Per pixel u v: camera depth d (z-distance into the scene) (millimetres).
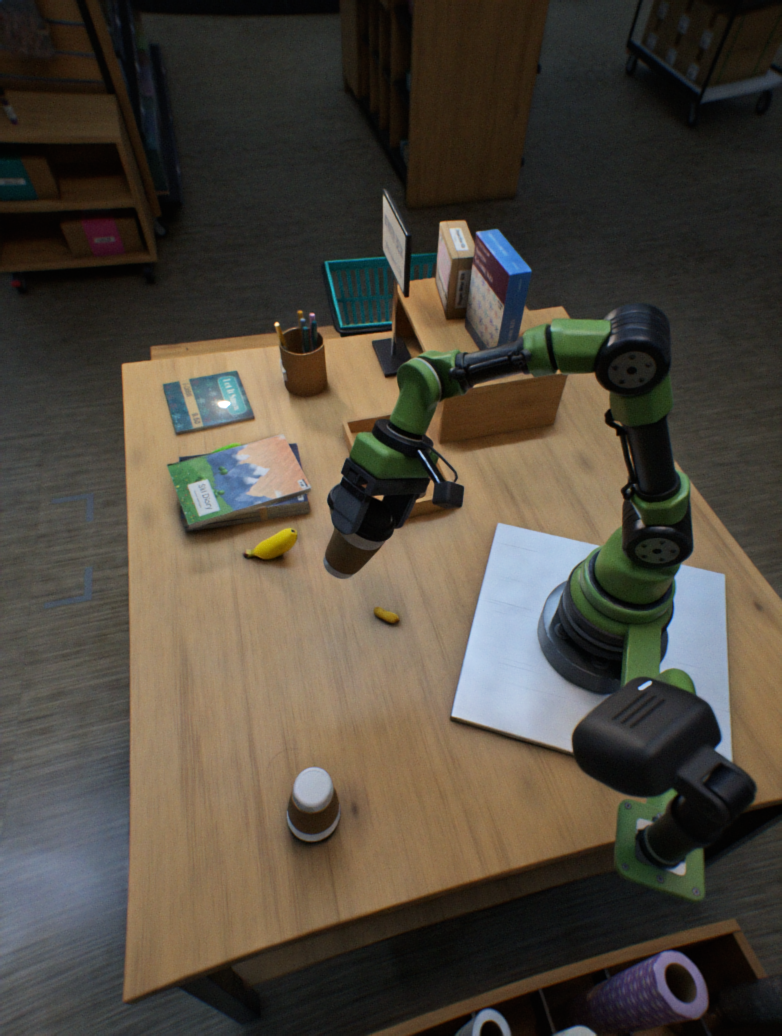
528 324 1345
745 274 3110
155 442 1290
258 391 1393
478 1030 689
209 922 798
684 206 3501
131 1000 762
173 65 4438
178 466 1186
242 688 976
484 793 893
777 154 3838
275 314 2847
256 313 2847
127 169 2600
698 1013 708
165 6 4907
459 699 960
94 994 1386
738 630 1062
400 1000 1379
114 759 1657
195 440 1296
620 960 1072
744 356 2734
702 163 3793
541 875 1299
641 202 3526
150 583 1087
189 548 1133
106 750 1670
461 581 1104
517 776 908
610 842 863
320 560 1123
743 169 3743
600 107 4254
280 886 821
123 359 2624
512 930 1455
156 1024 1358
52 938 1440
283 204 3433
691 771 447
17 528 2093
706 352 2747
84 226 2745
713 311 2928
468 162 3351
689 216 3438
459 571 1117
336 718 951
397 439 709
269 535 1154
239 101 4174
